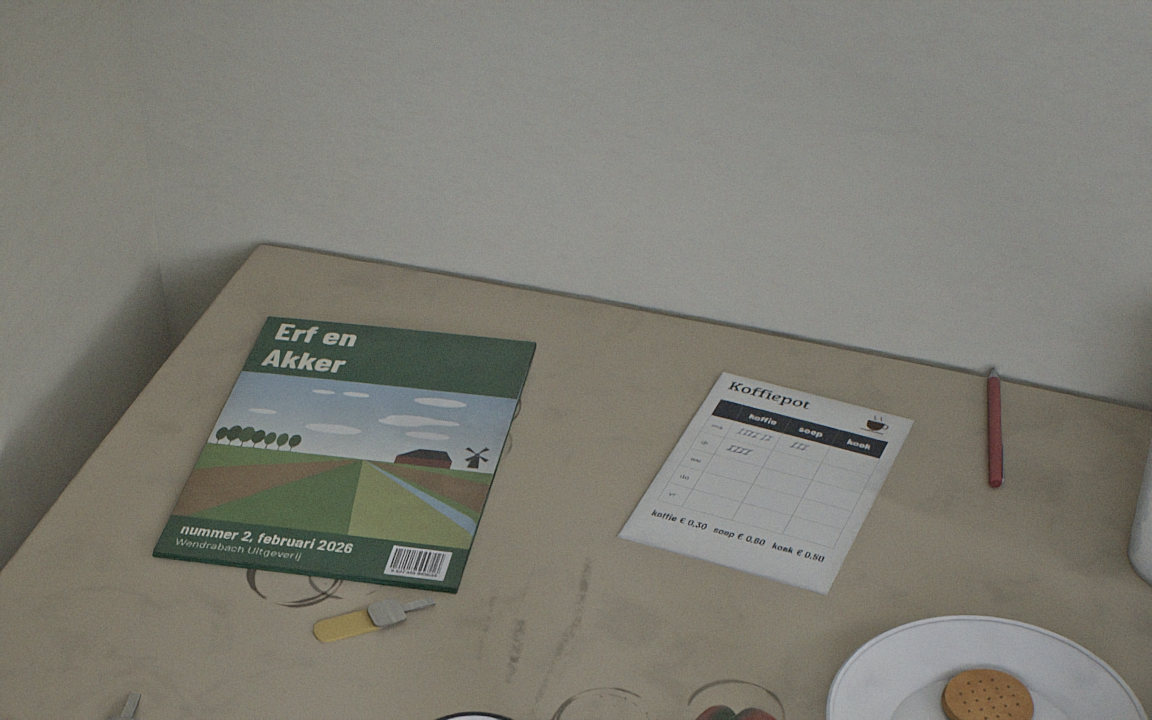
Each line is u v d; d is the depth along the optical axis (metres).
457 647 1.410
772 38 1.493
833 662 1.382
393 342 1.652
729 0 1.486
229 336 1.680
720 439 1.552
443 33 1.592
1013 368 1.596
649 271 1.666
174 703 1.386
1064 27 1.402
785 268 1.617
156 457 1.573
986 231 1.529
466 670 1.394
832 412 1.570
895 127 1.503
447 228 1.710
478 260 1.720
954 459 1.527
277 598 1.454
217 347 1.670
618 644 1.405
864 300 1.608
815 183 1.558
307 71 1.660
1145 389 1.563
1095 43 1.401
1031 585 1.426
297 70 1.662
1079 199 1.483
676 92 1.552
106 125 1.694
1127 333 1.538
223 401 1.618
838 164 1.540
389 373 1.622
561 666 1.392
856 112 1.507
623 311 1.678
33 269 1.641
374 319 1.686
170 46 1.691
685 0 1.499
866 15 1.454
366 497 1.517
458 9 1.573
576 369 1.625
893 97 1.488
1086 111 1.437
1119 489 1.495
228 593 1.460
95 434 1.808
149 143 1.763
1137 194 1.462
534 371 1.626
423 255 1.737
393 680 1.391
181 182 1.778
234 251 1.807
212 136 1.735
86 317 1.742
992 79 1.449
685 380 1.609
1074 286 1.530
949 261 1.558
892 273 1.583
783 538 1.470
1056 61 1.421
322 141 1.699
